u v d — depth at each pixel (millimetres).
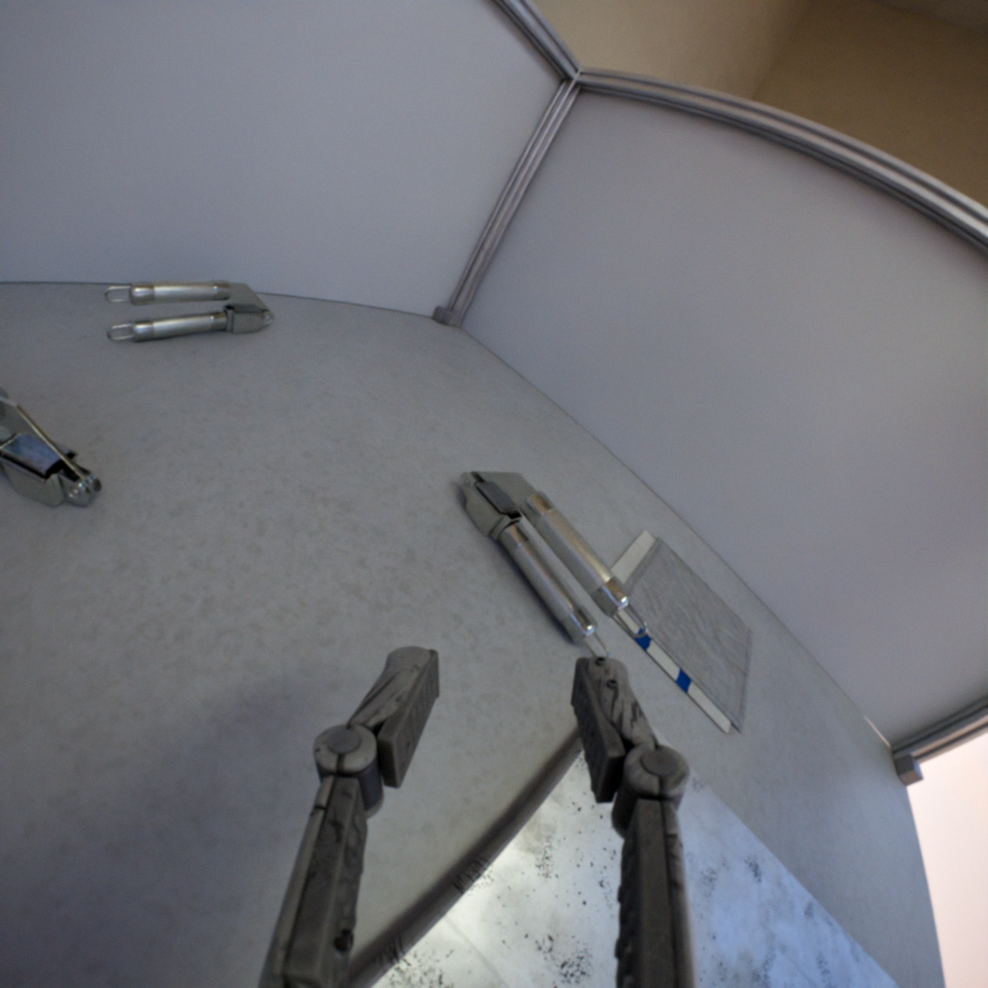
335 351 406
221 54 206
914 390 278
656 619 299
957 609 262
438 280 642
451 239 588
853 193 268
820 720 294
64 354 196
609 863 120
